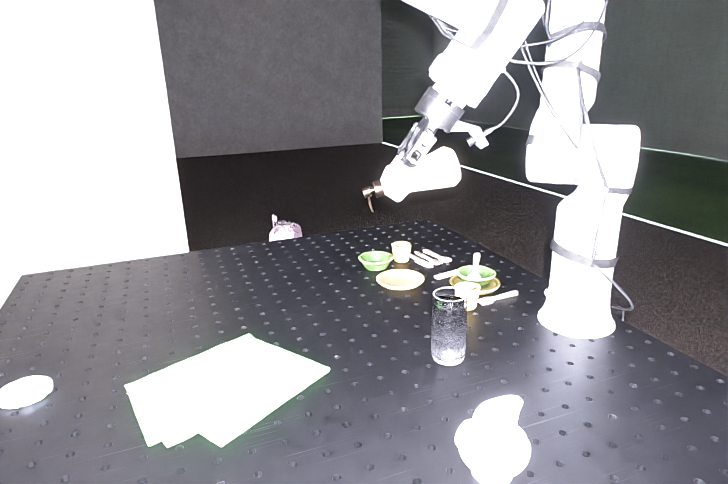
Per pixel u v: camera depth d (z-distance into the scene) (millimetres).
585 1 999
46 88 2133
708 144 6978
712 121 6886
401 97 13116
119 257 2435
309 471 735
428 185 918
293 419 844
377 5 8223
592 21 998
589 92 1009
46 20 2068
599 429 809
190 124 7651
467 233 4082
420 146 850
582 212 1017
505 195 5234
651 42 7532
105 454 776
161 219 2459
